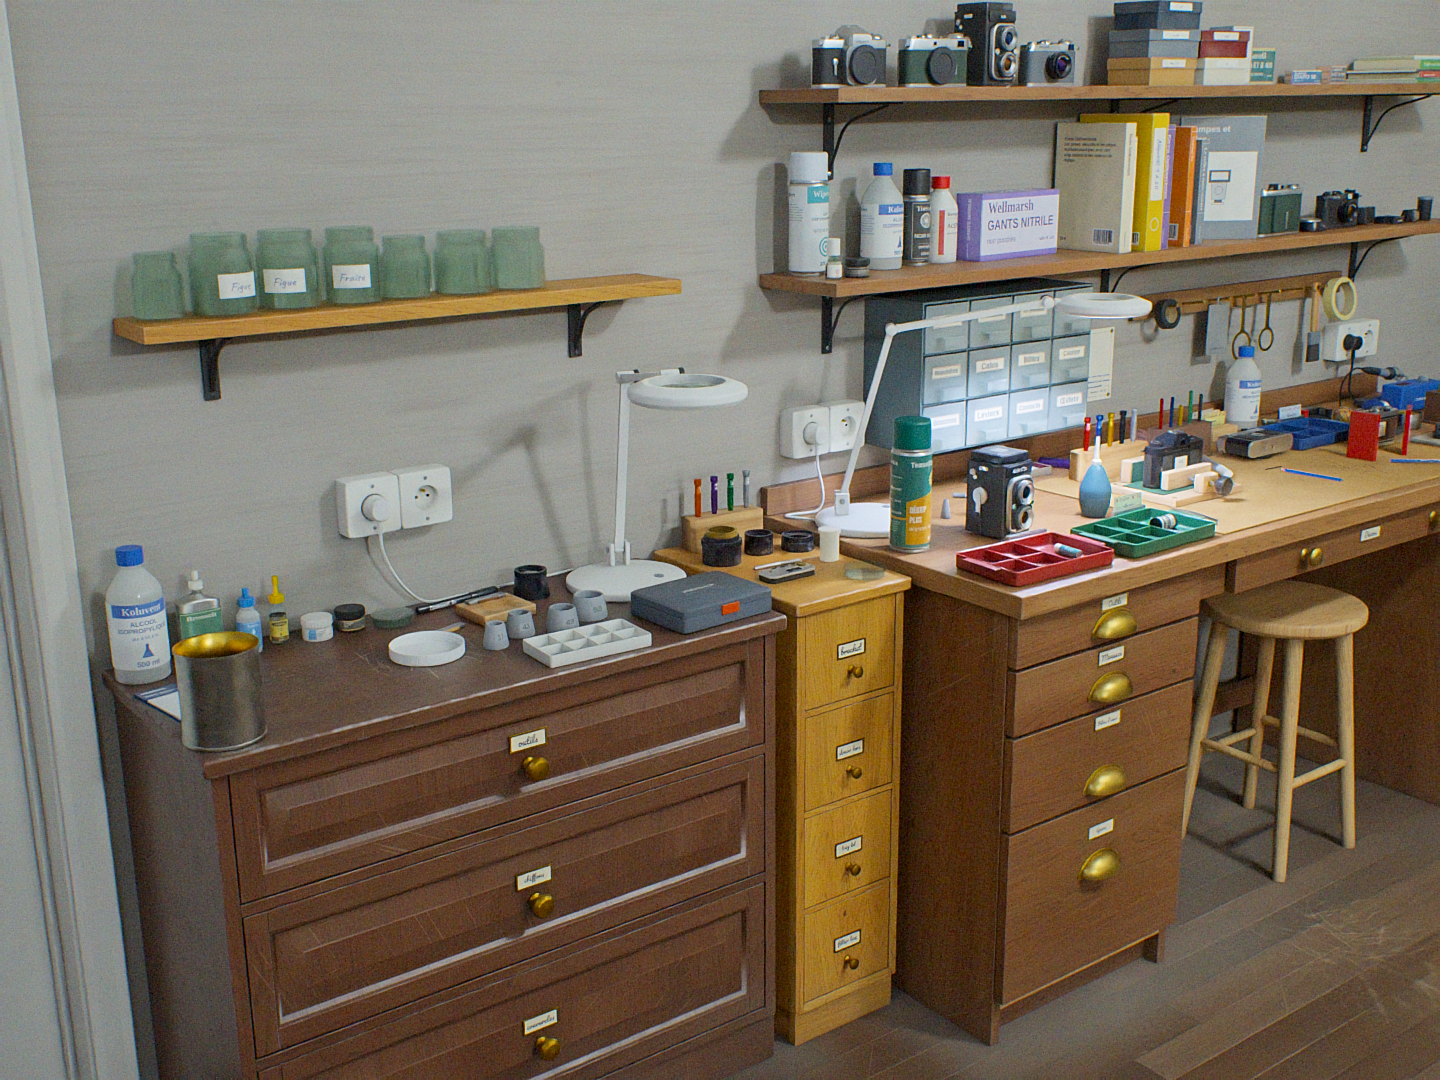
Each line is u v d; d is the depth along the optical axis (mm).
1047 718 2434
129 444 2098
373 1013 2060
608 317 2506
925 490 2506
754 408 2723
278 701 2015
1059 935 2571
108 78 1987
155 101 2027
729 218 2607
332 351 2241
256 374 2182
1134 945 2796
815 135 2677
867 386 2854
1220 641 3135
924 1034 2594
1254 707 3312
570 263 2443
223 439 2173
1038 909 2523
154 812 2084
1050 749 2455
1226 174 3169
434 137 2265
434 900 2084
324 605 2317
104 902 2195
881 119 2757
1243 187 3177
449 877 2094
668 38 2464
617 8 2399
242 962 1929
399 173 2245
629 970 2315
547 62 2347
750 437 2732
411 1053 2115
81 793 2143
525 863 2163
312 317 2080
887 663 2496
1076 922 2592
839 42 2506
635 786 2242
